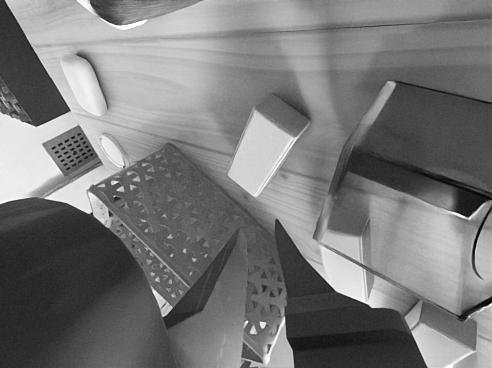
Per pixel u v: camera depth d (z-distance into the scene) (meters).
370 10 0.142
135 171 0.311
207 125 0.284
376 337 0.062
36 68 1.157
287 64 0.188
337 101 0.183
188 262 0.280
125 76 0.324
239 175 0.255
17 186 1.766
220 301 0.112
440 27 0.130
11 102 1.264
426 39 0.135
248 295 0.286
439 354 0.234
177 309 0.105
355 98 0.174
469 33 0.125
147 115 0.347
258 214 0.327
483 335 0.228
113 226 0.445
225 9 0.192
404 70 0.149
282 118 0.195
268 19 0.178
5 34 1.051
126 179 0.301
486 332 0.224
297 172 0.245
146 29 0.253
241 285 0.132
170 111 0.310
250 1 0.178
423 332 0.229
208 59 0.229
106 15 0.097
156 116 0.335
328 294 0.085
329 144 0.207
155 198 0.303
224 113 0.257
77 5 0.297
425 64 0.142
